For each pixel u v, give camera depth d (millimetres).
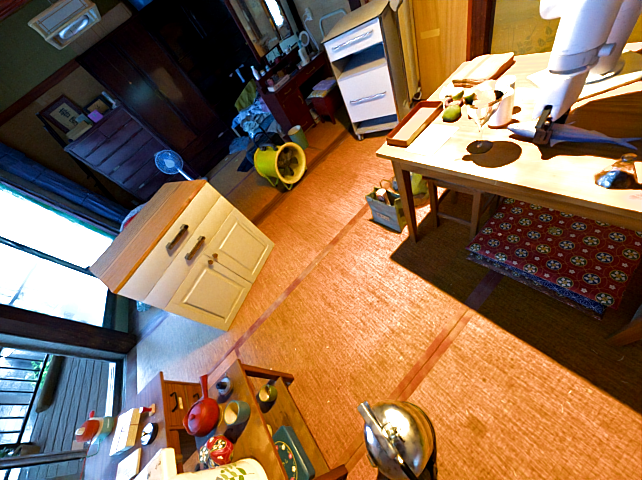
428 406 920
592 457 688
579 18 406
